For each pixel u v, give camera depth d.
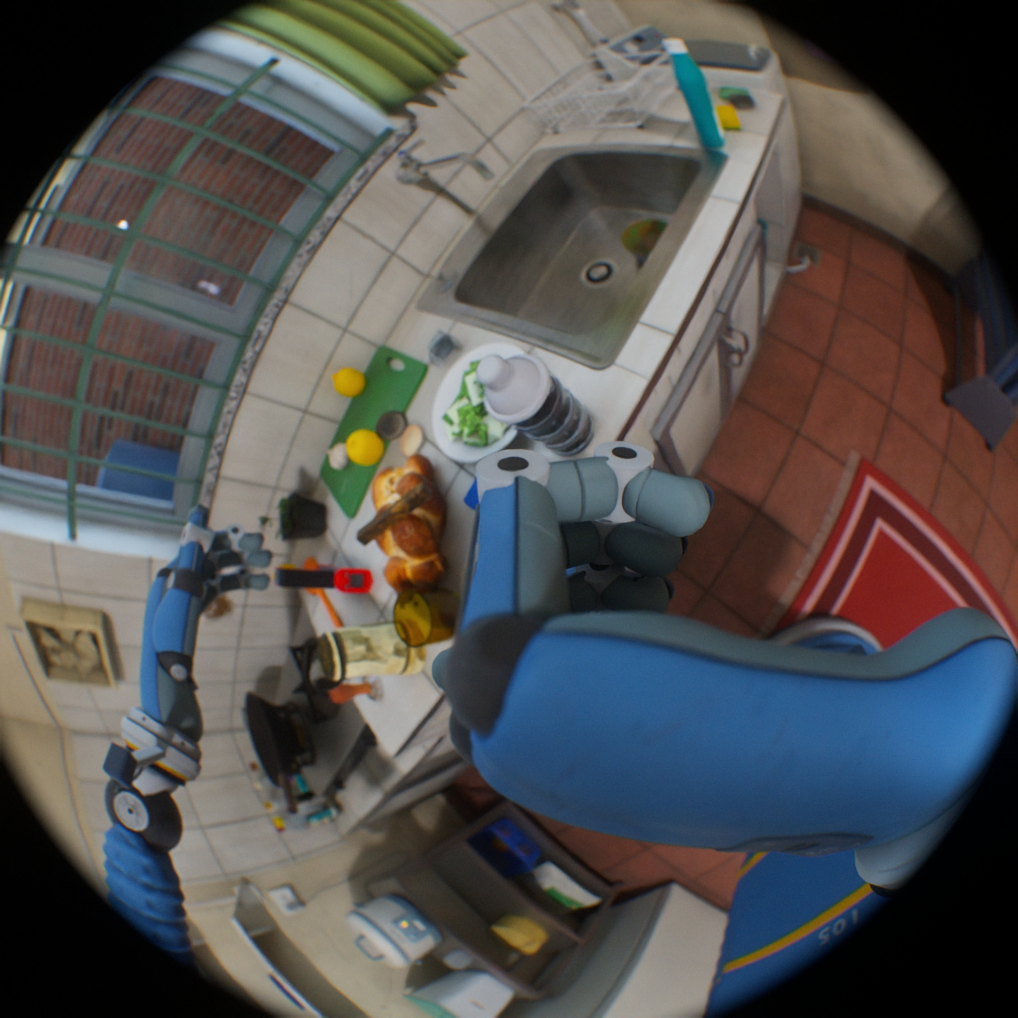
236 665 0.885
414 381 0.615
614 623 0.057
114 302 0.304
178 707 0.180
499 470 0.121
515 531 0.092
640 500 0.120
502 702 0.056
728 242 0.335
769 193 0.527
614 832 0.056
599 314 0.628
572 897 0.752
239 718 0.998
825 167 0.435
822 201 0.611
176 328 0.460
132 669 0.568
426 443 0.584
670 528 0.115
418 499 0.470
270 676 1.024
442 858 0.870
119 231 0.196
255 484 0.693
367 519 0.652
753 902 0.149
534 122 0.538
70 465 0.324
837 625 0.604
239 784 0.794
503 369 0.288
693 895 0.586
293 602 0.949
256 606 0.852
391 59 0.231
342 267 0.563
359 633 0.460
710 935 0.354
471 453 0.501
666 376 0.408
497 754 0.055
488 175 0.424
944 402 0.424
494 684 0.058
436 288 0.639
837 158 0.340
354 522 0.678
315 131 0.375
